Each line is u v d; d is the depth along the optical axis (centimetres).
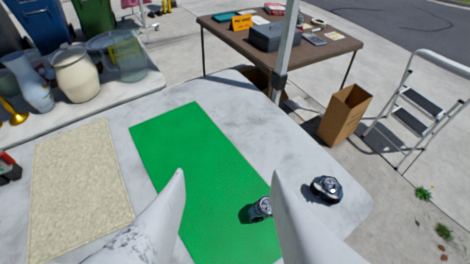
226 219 49.4
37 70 82.6
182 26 318.1
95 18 273.1
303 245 6.4
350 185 55.8
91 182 54.4
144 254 5.9
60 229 44.6
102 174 56.4
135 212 49.9
